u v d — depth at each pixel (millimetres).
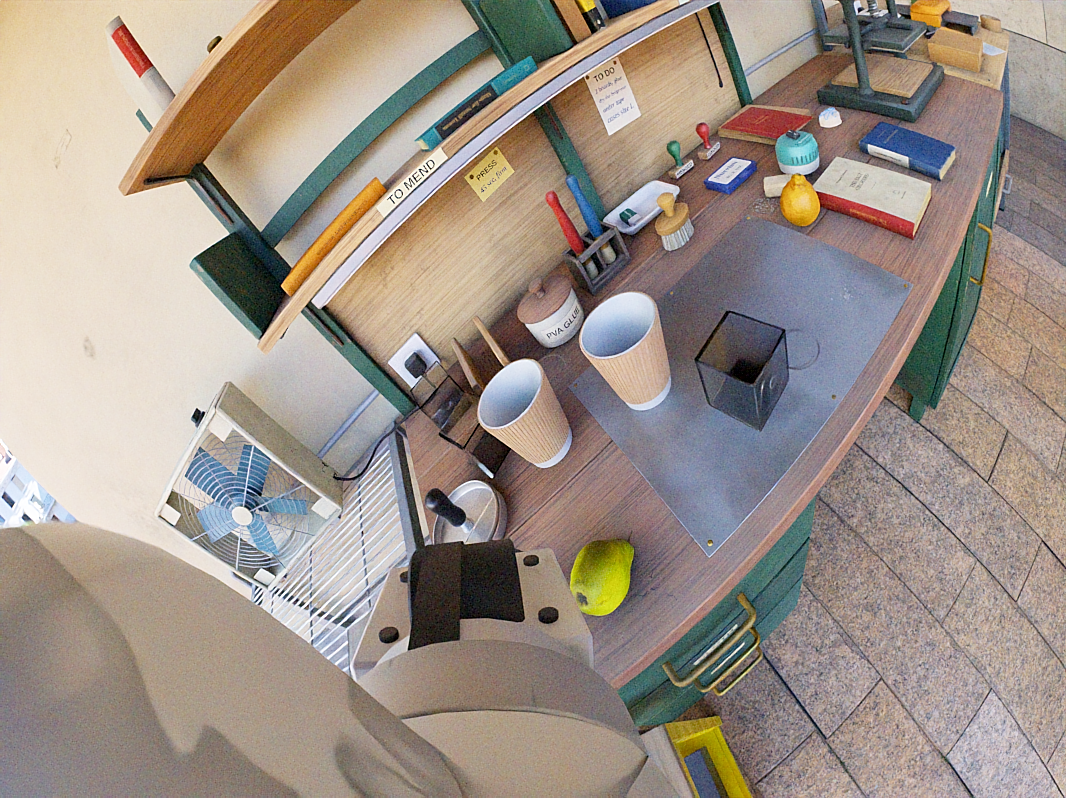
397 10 519
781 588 582
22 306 324
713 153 776
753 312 495
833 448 342
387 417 909
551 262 849
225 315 639
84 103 270
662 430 482
